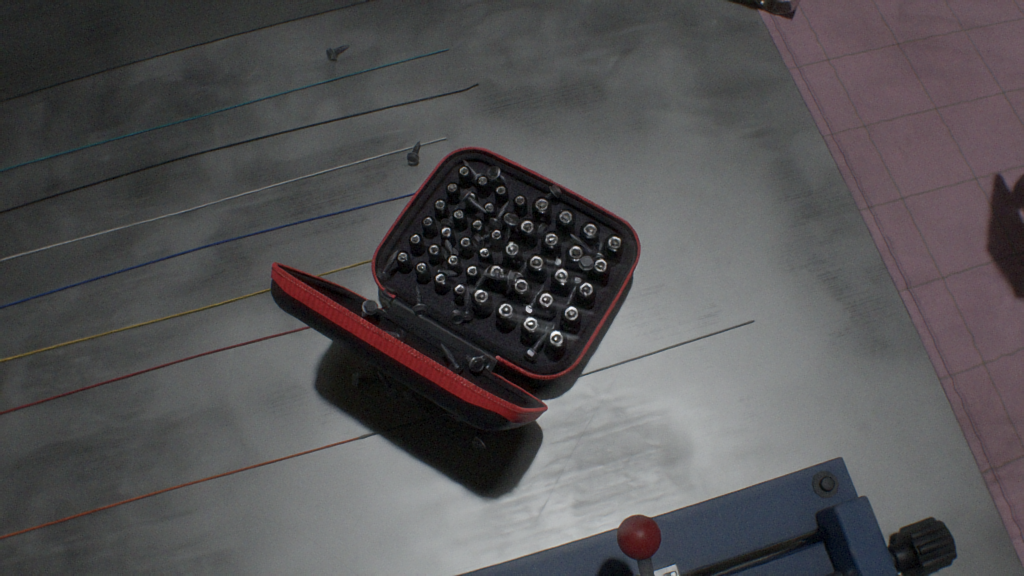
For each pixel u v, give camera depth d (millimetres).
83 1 602
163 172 636
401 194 624
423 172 631
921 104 650
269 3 667
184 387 566
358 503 533
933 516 522
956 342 569
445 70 669
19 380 570
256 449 548
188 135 650
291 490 537
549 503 532
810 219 610
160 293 595
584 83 662
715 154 634
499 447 547
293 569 517
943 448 540
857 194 617
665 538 510
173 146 646
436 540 523
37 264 606
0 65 632
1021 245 598
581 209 572
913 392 556
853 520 475
